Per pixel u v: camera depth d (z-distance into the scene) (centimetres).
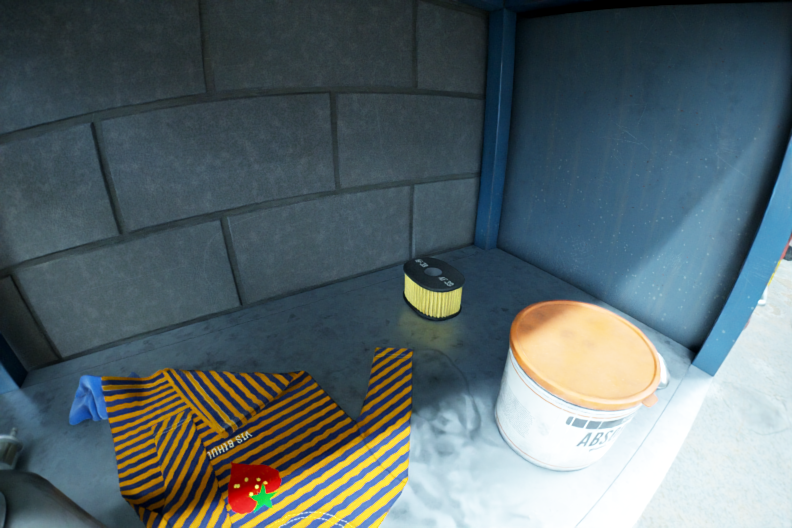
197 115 43.0
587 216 61.0
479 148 76.7
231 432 33.9
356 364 46.6
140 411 35.3
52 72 28.3
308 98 51.4
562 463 29.2
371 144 61.6
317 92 51.9
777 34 23.4
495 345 50.0
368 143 61.2
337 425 36.6
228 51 41.1
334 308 59.5
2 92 25.2
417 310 57.8
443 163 72.9
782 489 35.1
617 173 52.7
